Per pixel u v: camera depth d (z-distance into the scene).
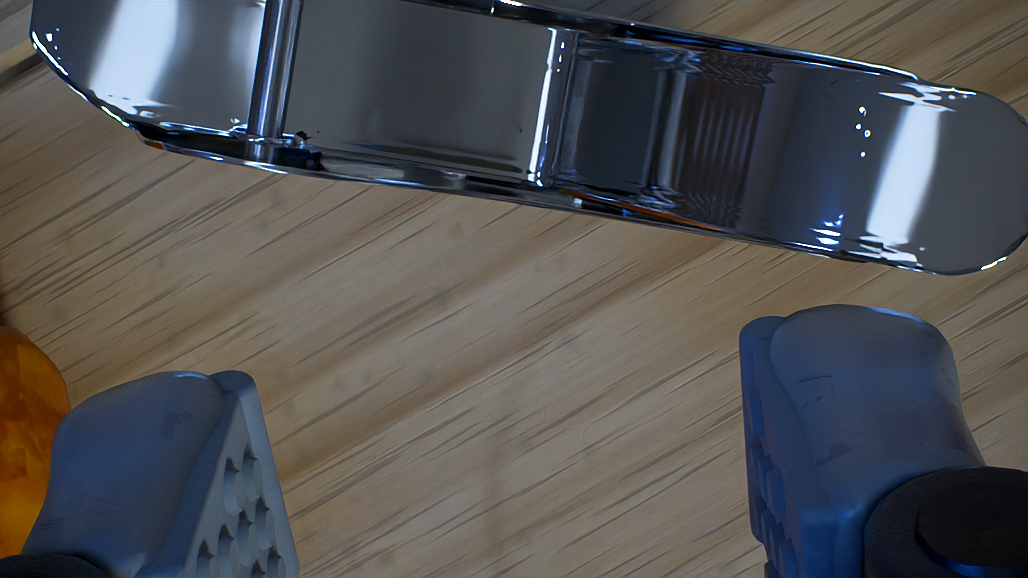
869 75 0.139
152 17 0.155
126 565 0.093
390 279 0.189
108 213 0.186
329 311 0.189
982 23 0.188
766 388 0.101
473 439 0.192
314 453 0.191
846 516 0.090
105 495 0.098
